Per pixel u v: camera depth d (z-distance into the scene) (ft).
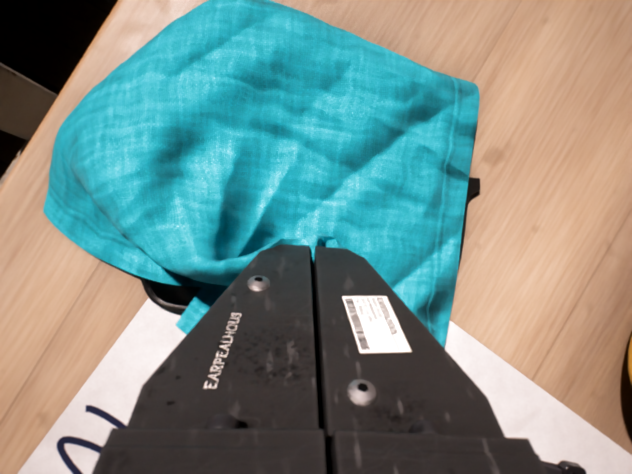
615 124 0.629
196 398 0.286
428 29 0.599
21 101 0.853
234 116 0.509
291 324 0.355
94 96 0.497
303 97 0.529
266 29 0.515
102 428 0.571
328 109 0.535
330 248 0.463
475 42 0.605
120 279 0.568
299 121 0.533
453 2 0.601
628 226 0.635
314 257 0.461
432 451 0.245
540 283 0.625
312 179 0.536
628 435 0.645
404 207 0.565
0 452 0.560
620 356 0.640
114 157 0.451
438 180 0.573
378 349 0.339
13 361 0.559
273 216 0.526
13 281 0.556
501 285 0.619
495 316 0.620
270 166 0.526
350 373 0.316
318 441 0.242
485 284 0.617
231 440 0.238
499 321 0.620
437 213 0.579
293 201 0.532
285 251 0.449
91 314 0.566
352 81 0.532
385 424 0.282
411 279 0.576
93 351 0.568
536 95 0.616
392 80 0.541
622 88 0.628
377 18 0.591
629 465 0.645
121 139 0.459
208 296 0.543
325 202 0.540
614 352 0.639
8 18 2.831
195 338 0.332
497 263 0.618
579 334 0.633
